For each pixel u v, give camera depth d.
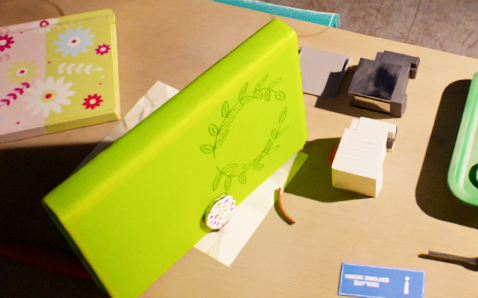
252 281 0.629
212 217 0.631
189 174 0.576
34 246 0.638
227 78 0.558
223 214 0.644
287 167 0.698
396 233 0.658
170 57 0.779
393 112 0.730
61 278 0.630
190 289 0.625
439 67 0.774
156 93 0.750
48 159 0.702
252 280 0.630
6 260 0.639
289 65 0.607
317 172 0.695
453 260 0.643
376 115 0.736
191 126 0.544
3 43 0.769
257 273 0.634
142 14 0.817
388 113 0.736
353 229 0.660
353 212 0.670
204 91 0.550
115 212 0.527
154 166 0.534
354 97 0.729
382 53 0.754
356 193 0.682
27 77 0.742
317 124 0.729
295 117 0.663
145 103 0.742
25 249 0.633
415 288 0.626
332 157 0.681
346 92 0.753
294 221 0.661
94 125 0.726
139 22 0.809
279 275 0.633
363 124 0.690
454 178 0.668
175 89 0.753
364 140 0.679
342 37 0.798
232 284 0.628
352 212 0.670
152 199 0.555
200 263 0.639
